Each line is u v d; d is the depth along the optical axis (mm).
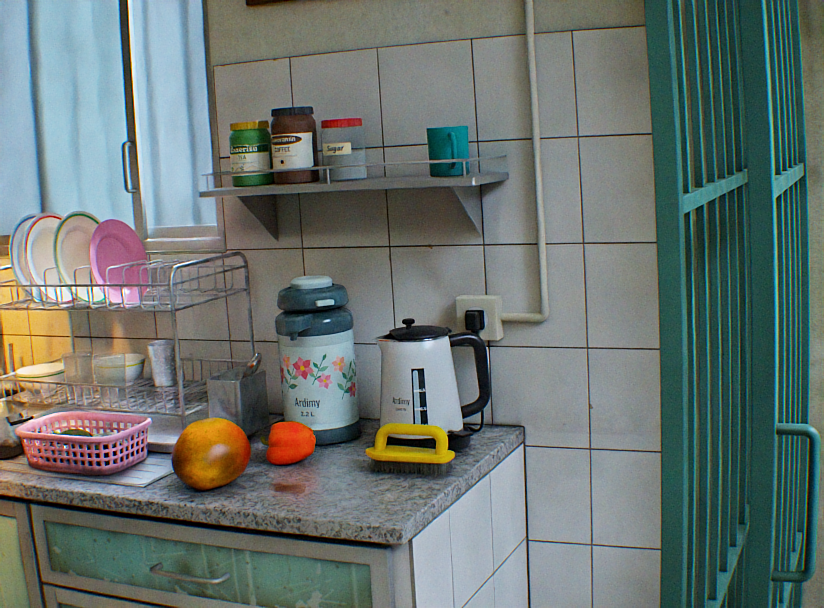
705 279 1280
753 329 1061
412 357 2031
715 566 1429
